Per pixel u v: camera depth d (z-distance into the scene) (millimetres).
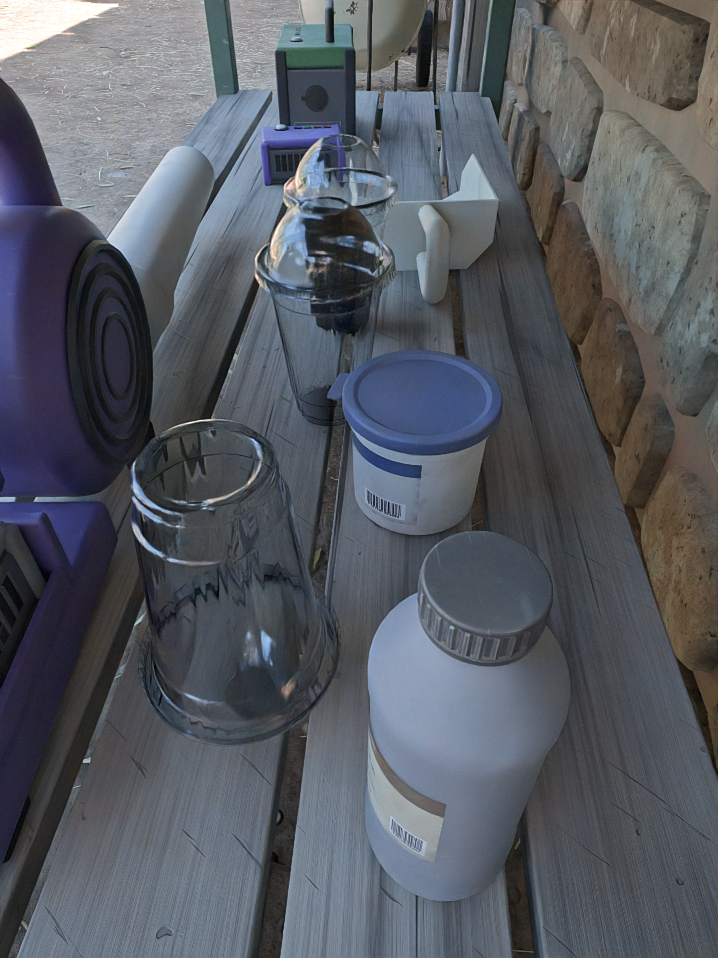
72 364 349
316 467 495
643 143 730
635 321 728
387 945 276
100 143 1740
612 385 781
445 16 2445
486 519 465
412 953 274
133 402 443
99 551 389
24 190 385
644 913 285
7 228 348
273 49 2606
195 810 315
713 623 523
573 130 1000
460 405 406
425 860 259
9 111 353
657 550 629
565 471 490
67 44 2659
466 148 1054
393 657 212
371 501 437
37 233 348
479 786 209
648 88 719
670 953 275
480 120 1167
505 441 516
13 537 308
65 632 344
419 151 1046
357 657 375
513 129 1550
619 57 823
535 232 1308
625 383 746
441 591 186
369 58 1416
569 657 374
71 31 2857
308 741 339
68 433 361
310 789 322
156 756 334
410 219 699
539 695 200
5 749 287
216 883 293
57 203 403
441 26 2540
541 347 618
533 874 296
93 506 396
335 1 1516
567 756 333
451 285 1148
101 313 390
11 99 353
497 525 450
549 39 1214
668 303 660
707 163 612
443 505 425
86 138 1771
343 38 1016
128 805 317
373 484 425
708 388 576
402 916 284
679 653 568
